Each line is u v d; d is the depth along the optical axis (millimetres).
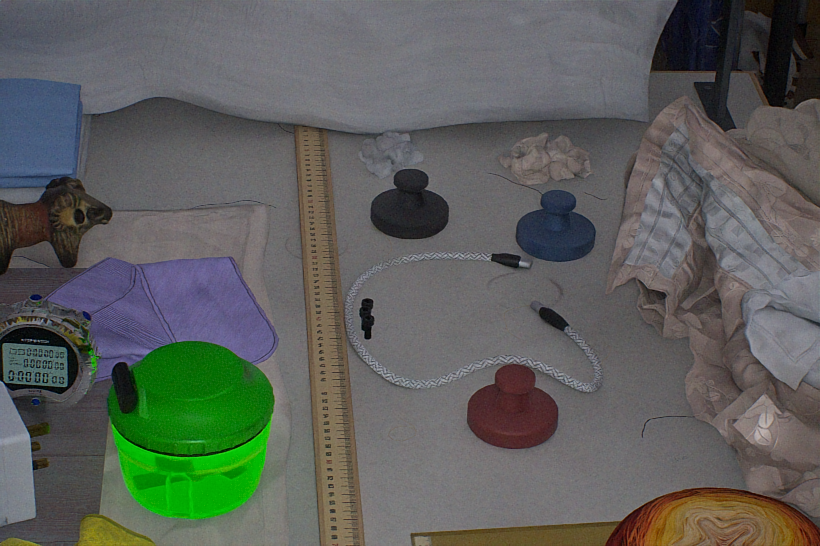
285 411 1621
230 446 1463
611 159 2005
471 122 2010
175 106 2067
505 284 1799
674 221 1688
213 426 1460
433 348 1708
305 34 1947
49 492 1519
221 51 1959
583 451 1592
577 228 1849
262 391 1501
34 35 1948
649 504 1415
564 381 1616
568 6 1952
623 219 1704
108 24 1947
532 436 1586
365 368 1679
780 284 1565
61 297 1744
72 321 1544
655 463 1582
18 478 1465
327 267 1795
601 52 1981
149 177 1940
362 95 1994
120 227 1856
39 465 1497
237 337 1704
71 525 1487
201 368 1490
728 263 1674
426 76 1991
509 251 1848
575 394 1658
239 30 1944
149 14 1940
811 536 1387
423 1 1938
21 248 1819
